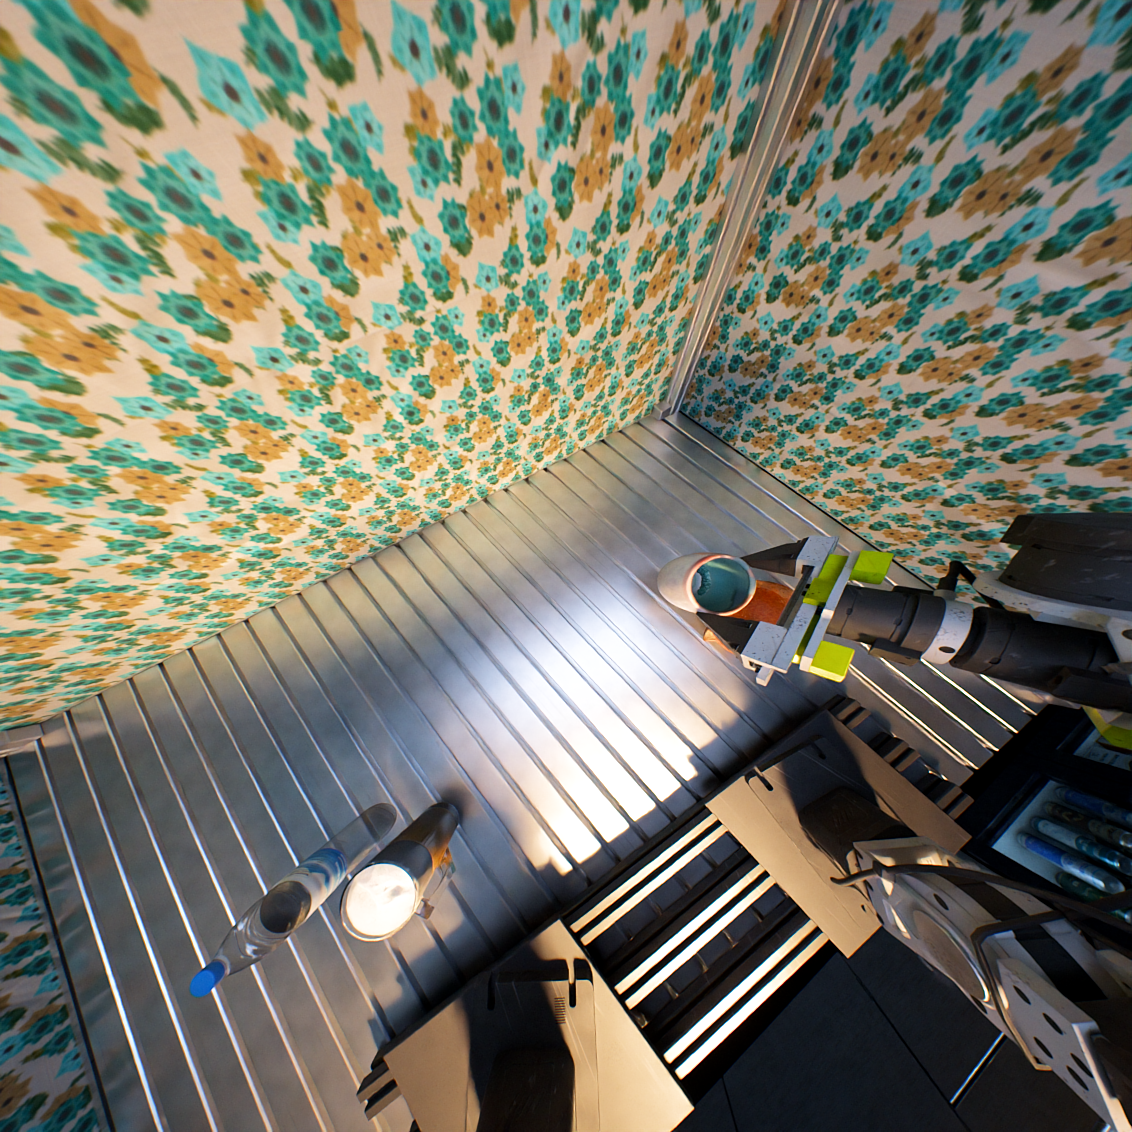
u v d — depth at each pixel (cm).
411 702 42.2
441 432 35.0
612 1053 28.2
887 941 72.1
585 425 49.3
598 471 53.6
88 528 24.5
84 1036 80.3
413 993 32.3
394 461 35.0
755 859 33.6
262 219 16.3
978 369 26.7
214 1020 31.8
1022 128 18.4
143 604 33.7
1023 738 96.5
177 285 16.7
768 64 21.8
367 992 32.5
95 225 14.0
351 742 40.1
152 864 36.2
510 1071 26.4
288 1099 29.9
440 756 39.5
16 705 36.5
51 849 36.8
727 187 28.1
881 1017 63.3
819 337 33.5
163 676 43.3
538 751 39.5
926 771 38.2
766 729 40.0
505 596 46.4
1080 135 17.4
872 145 22.5
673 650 44.5
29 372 16.5
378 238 19.1
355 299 21.1
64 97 11.6
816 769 34.6
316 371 23.5
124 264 15.3
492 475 47.6
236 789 38.6
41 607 27.9
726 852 35.8
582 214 23.8
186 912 34.9
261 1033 31.4
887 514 42.7
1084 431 25.0
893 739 37.5
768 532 49.3
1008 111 18.4
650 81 19.5
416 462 36.9
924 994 62.7
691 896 33.9
